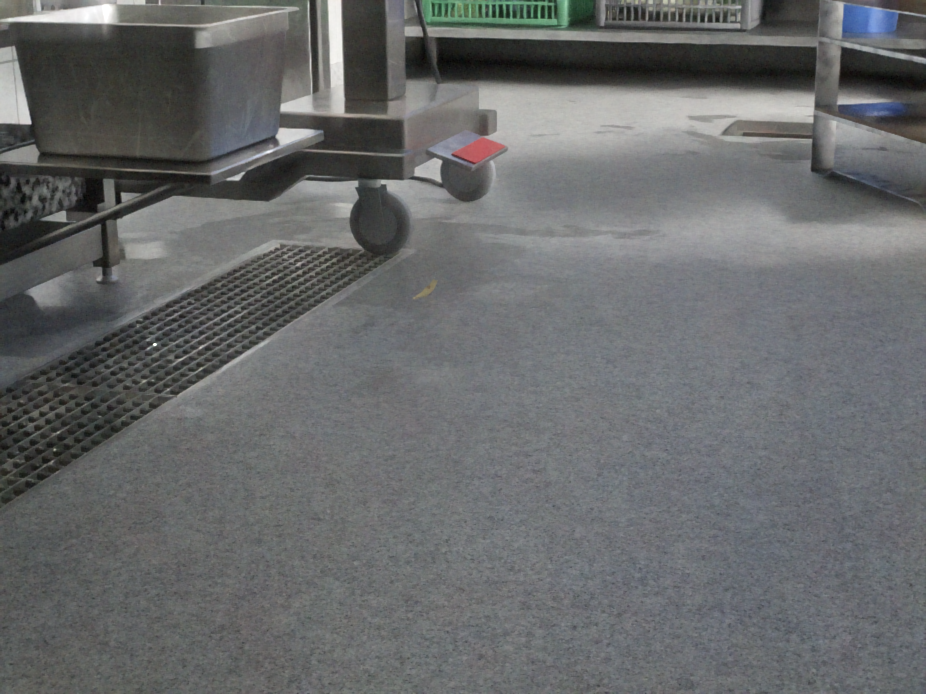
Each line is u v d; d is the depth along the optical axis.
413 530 1.702
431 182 3.591
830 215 3.231
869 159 3.849
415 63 5.650
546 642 1.452
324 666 1.412
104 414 2.096
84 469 1.885
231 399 2.132
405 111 2.933
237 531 1.703
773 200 3.382
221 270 2.828
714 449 1.932
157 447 1.956
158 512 1.756
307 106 3.006
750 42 4.821
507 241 3.029
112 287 2.717
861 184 3.545
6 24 2.425
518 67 5.724
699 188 3.517
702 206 3.328
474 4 5.400
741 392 2.141
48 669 1.411
